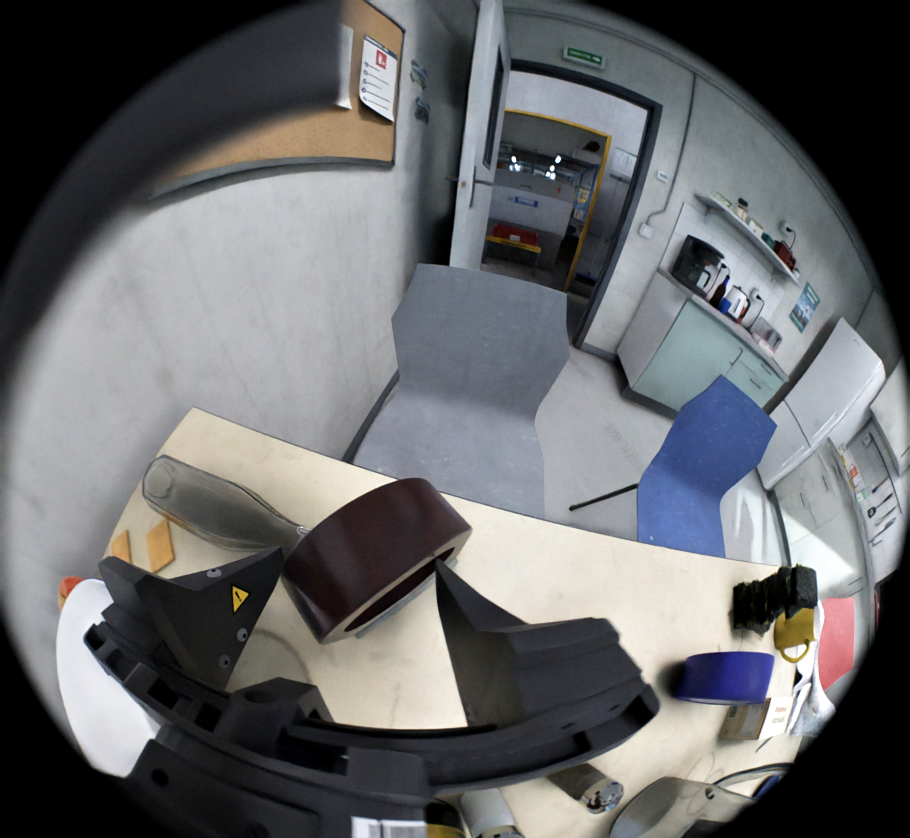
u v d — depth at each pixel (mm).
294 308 522
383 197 624
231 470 263
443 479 617
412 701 156
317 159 303
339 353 798
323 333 676
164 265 181
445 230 1333
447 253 1555
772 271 545
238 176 198
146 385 232
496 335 575
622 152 1060
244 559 87
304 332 594
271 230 344
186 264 218
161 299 205
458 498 272
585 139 2068
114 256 93
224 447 281
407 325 585
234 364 412
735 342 854
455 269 484
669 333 1067
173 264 195
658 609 201
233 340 387
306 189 353
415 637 191
